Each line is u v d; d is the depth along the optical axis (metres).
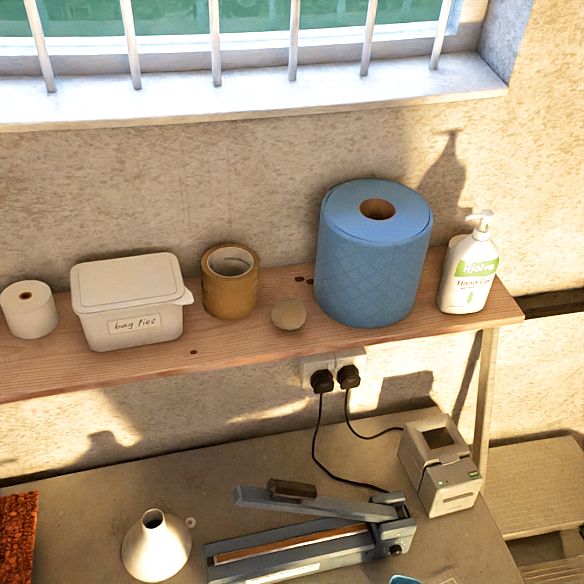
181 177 1.131
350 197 1.160
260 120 1.094
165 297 1.088
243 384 1.547
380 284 1.133
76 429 1.509
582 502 1.866
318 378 1.507
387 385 1.689
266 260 1.303
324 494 1.563
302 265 1.323
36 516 1.429
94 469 1.581
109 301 1.073
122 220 1.161
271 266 1.317
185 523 1.482
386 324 1.209
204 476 1.579
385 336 1.200
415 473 1.555
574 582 1.943
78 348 1.142
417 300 1.269
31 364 1.113
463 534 1.517
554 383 1.865
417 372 1.681
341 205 1.142
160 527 1.373
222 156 1.122
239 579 1.355
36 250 1.163
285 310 1.158
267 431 1.699
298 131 1.125
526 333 1.676
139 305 1.075
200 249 1.245
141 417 1.537
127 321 1.097
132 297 1.082
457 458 1.500
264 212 1.222
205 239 1.232
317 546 1.402
